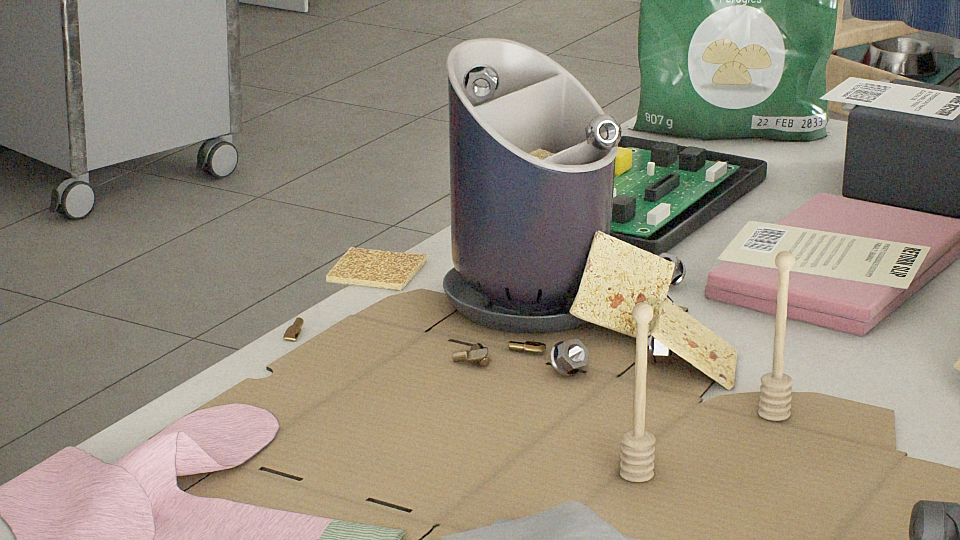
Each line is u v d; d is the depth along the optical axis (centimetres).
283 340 137.9
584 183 135.0
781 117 179.3
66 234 365.7
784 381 125.5
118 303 335.6
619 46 491.4
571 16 518.3
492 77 134.1
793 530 113.0
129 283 343.9
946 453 122.9
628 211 156.8
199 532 111.6
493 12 521.2
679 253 154.3
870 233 152.0
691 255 153.9
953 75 471.1
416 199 385.5
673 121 180.1
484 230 136.3
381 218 375.5
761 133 180.7
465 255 138.5
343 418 125.9
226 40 387.1
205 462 117.4
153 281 344.9
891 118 162.5
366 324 139.9
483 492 116.9
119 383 306.0
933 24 201.1
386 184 393.5
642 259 137.8
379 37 496.7
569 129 143.4
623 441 117.8
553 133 142.9
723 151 177.9
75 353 316.3
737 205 164.6
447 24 509.3
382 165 404.3
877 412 127.5
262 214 376.8
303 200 384.3
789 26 176.2
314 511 114.5
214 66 386.6
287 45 488.9
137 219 373.5
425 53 483.4
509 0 533.4
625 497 116.5
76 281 344.5
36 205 380.1
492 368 133.2
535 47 489.6
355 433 123.9
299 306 335.3
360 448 122.0
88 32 363.2
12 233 365.9
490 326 139.0
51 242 361.8
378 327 139.4
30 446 285.8
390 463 120.2
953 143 160.2
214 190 389.1
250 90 452.7
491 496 116.5
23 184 391.3
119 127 374.1
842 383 132.3
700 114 179.2
